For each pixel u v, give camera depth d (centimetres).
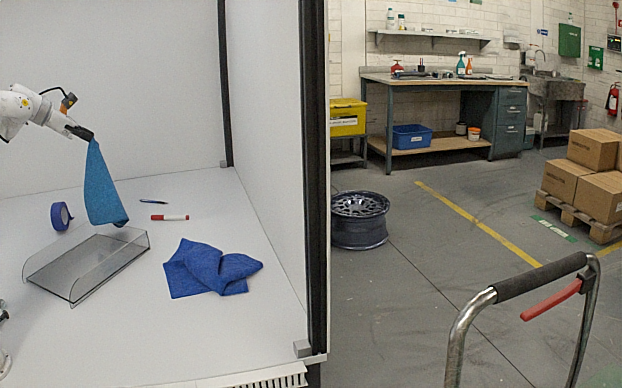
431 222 303.7
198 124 177.3
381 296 223.2
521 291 60.1
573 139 306.5
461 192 355.1
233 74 154.1
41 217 138.3
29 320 82.6
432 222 303.6
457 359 58.7
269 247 119.3
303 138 64.4
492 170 407.3
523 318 64.5
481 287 224.4
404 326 198.7
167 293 97.9
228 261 107.6
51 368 69.2
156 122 171.0
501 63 471.3
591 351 161.7
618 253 241.6
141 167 175.5
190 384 70.9
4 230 127.3
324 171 65.2
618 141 284.4
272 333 85.1
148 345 79.9
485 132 437.5
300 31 58.4
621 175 277.9
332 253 267.6
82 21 144.8
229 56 160.4
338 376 169.4
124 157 171.5
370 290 228.9
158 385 69.8
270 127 100.9
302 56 59.7
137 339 81.3
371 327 199.5
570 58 506.5
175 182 169.4
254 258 113.7
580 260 64.5
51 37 142.2
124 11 149.6
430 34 403.0
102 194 116.2
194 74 169.1
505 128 422.5
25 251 113.8
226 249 118.3
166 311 91.2
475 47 452.3
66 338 78.8
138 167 175.1
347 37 404.0
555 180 301.1
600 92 498.0
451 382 59.7
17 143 151.8
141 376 71.2
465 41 445.5
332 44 402.6
